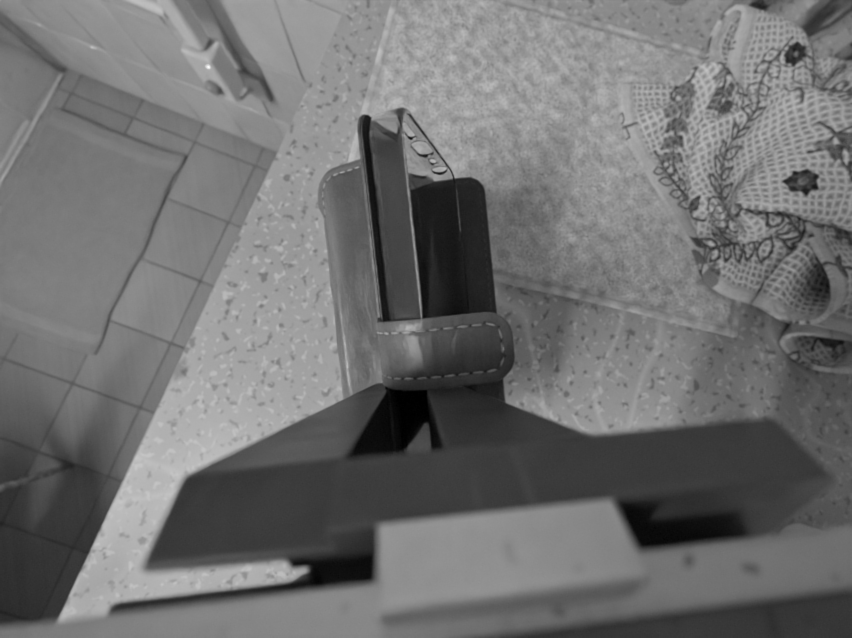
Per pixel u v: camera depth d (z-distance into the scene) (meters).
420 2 0.282
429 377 0.096
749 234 0.256
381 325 0.103
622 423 0.264
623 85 0.281
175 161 1.124
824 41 0.316
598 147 0.282
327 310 0.255
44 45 1.039
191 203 1.124
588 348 0.268
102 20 0.821
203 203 1.127
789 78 0.287
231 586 0.231
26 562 0.984
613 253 0.273
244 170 1.149
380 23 0.282
